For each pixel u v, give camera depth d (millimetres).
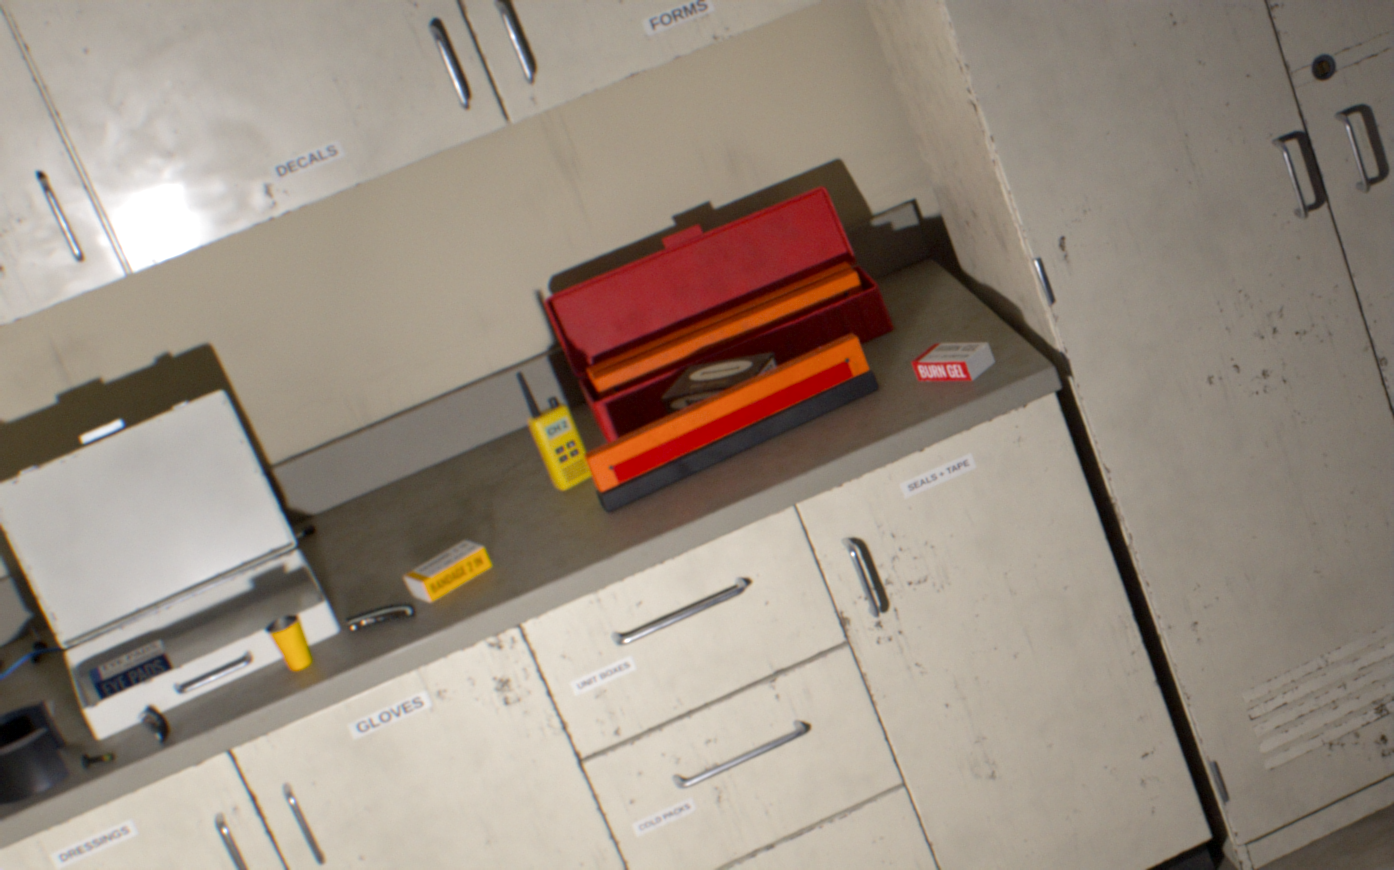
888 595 4786
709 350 5029
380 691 4554
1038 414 4789
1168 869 5178
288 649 4546
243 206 4585
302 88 4569
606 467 4728
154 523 4794
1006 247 4856
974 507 4795
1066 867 5020
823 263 5173
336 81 4582
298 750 4536
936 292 5168
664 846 4772
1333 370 4961
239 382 5005
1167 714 5007
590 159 5100
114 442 4771
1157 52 4714
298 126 4581
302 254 4984
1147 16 4693
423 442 5111
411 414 5091
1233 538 4982
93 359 4918
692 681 4715
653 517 4686
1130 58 4702
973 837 4948
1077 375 4813
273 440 5048
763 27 5138
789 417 4822
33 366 4890
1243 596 5016
